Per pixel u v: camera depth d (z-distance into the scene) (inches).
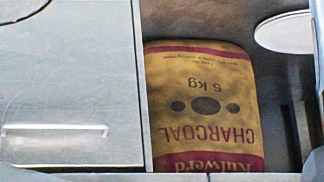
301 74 99.68
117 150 71.12
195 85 85.75
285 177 72.60
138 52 75.82
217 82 86.97
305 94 104.67
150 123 84.77
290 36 89.79
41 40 73.94
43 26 74.54
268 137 105.99
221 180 71.29
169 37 89.33
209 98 85.70
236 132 85.44
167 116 84.54
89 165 70.10
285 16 86.46
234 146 84.74
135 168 71.42
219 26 88.11
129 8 77.04
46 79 72.52
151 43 87.54
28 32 74.00
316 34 19.74
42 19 74.80
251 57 94.86
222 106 85.90
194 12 85.21
